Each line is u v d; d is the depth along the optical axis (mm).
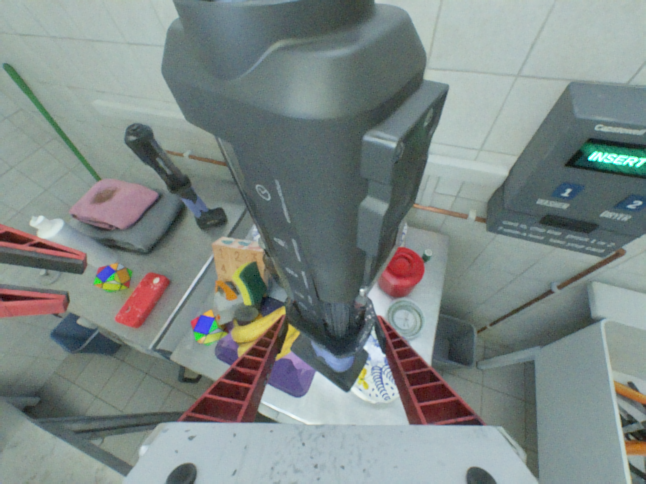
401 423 521
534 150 472
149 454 63
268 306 674
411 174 65
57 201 1376
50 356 1531
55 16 677
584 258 714
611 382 619
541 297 882
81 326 1558
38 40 771
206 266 761
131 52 685
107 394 1479
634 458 767
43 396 1500
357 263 80
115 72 767
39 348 1470
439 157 599
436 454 63
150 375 1517
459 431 70
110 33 659
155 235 797
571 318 979
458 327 1296
